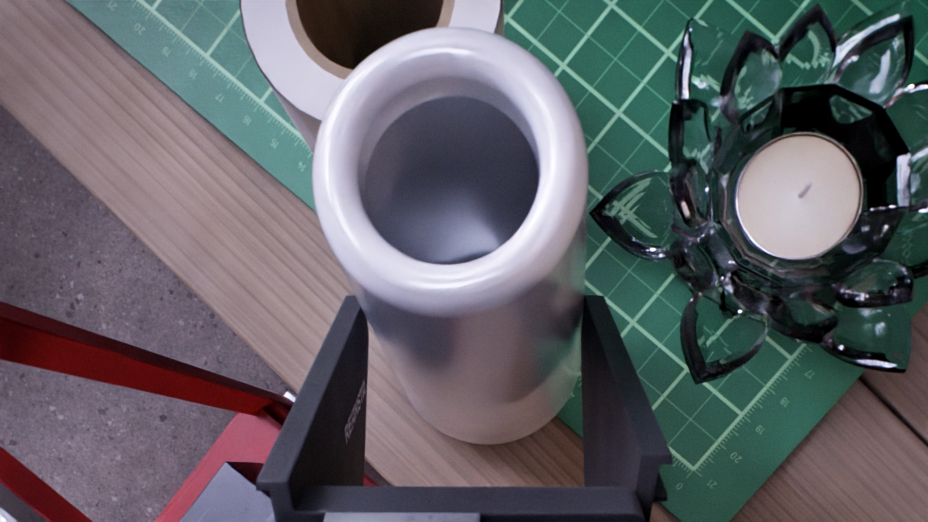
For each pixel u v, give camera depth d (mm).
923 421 242
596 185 241
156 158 252
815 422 242
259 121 247
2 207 1028
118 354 501
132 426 1039
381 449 255
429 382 153
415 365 141
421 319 104
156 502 1046
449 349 119
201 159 251
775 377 242
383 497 104
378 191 125
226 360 1023
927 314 240
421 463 254
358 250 97
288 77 186
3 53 253
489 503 102
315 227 251
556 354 154
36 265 1031
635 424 110
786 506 247
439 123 117
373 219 129
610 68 238
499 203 160
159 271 1020
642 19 236
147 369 546
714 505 246
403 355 137
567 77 239
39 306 1035
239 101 247
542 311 115
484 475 253
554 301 116
